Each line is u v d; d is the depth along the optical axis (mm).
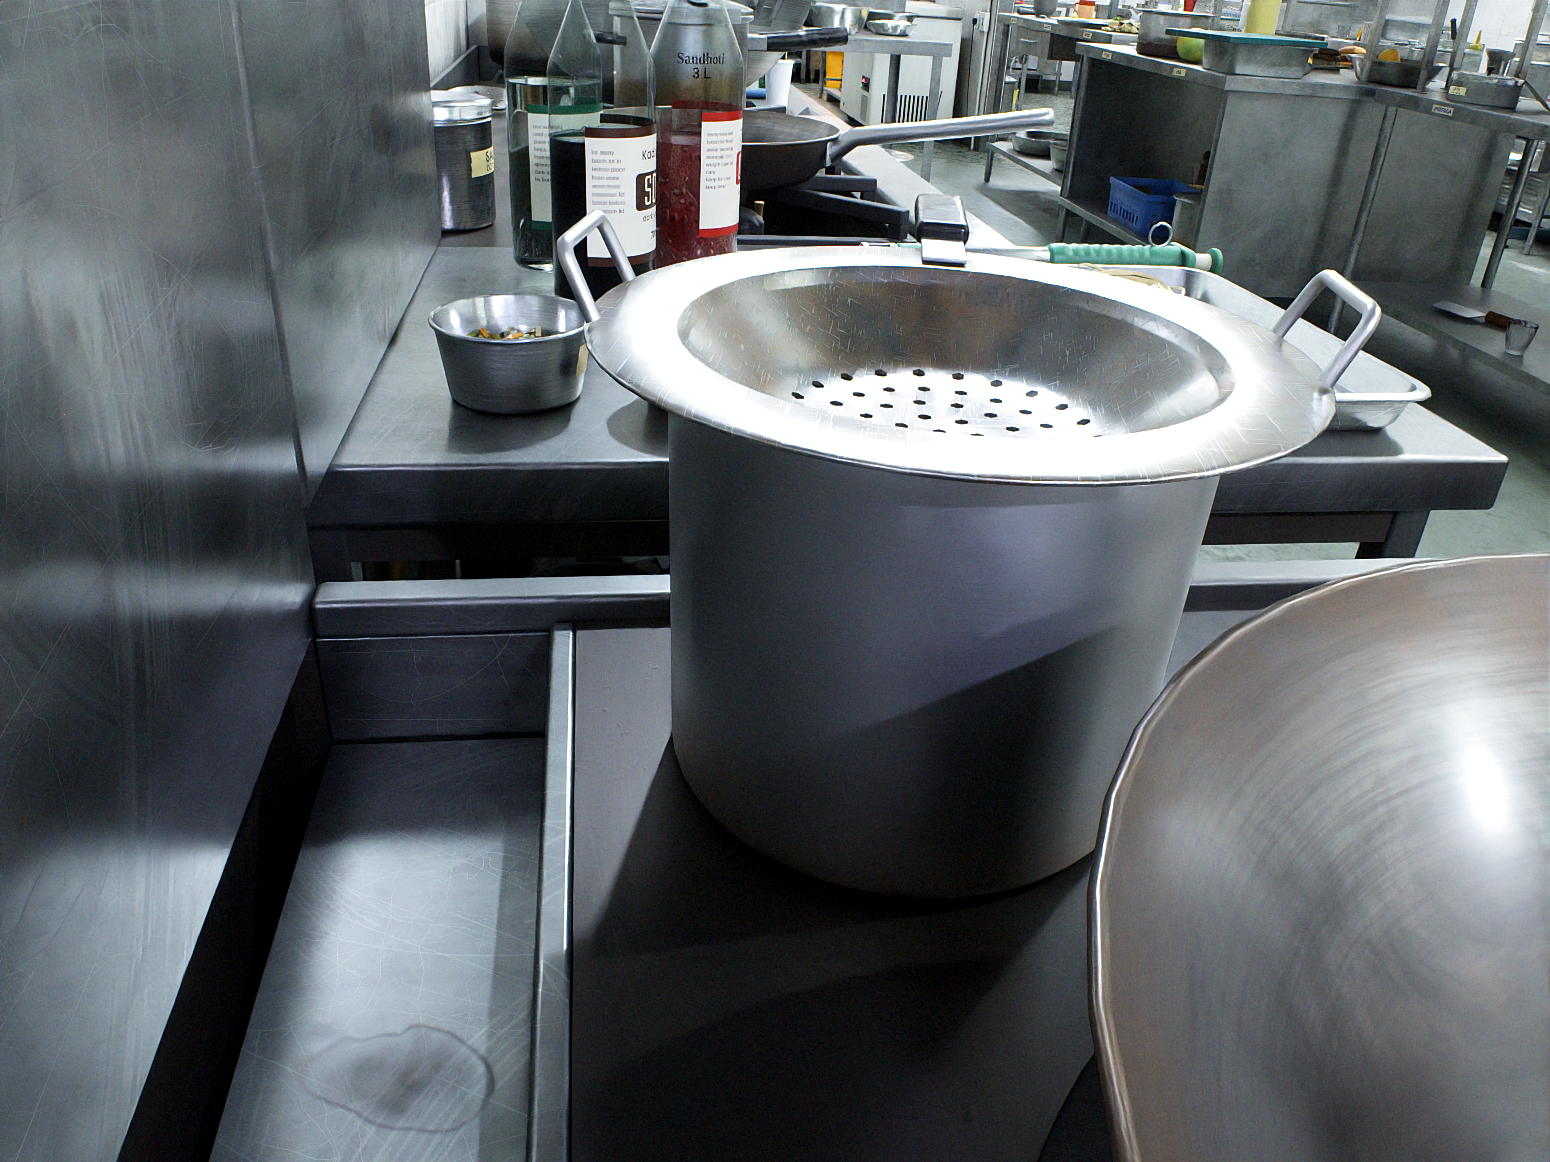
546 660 534
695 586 368
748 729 368
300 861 469
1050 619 323
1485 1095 264
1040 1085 318
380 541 601
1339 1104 238
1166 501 320
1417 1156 243
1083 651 334
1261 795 267
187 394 357
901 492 303
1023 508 303
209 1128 401
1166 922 217
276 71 461
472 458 572
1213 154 3819
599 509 588
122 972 295
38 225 259
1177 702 252
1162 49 4249
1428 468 649
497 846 484
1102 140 5009
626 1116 303
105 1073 282
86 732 280
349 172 601
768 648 347
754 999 340
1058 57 5592
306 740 546
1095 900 194
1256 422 314
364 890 457
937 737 340
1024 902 381
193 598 359
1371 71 3862
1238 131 3770
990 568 312
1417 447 660
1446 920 288
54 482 266
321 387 534
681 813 411
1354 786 290
